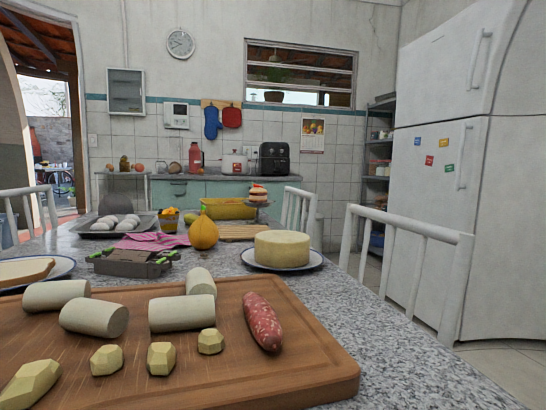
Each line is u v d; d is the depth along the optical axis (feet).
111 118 8.980
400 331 1.351
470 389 1.014
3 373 0.952
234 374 0.933
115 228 3.236
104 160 9.120
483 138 4.887
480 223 5.148
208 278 1.392
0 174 13.363
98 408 0.803
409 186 6.511
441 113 5.600
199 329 1.182
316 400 0.907
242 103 9.736
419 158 6.202
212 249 2.554
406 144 6.587
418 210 6.251
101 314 1.070
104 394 0.835
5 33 16.693
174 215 3.019
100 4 8.485
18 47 17.414
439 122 5.924
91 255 1.942
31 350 1.034
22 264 1.904
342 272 2.084
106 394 0.835
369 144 10.924
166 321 1.112
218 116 9.638
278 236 2.166
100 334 1.062
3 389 0.833
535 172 5.211
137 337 1.114
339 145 10.681
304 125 10.270
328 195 10.892
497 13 4.735
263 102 10.009
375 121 10.834
